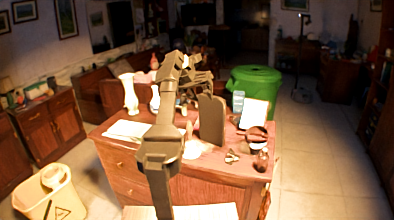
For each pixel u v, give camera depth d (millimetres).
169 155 395
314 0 3732
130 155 943
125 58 3291
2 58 1525
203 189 864
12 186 1407
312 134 2195
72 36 2403
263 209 1036
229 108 1244
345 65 2585
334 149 1889
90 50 2791
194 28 5147
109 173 1126
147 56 3911
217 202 873
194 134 969
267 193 1001
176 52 588
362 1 3087
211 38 4675
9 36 1552
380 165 1375
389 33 1450
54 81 2103
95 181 1701
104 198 1521
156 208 428
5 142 1370
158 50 4267
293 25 4193
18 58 1721
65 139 2075
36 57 1954
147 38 4150
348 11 3489
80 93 2559
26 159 1593
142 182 1021
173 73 557
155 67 2925
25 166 1583
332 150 1880
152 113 1192
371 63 2515
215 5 4596
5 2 1386
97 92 2437
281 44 4113
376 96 1791
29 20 1733
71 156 2036
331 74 2741
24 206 1033
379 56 1608
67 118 2086
